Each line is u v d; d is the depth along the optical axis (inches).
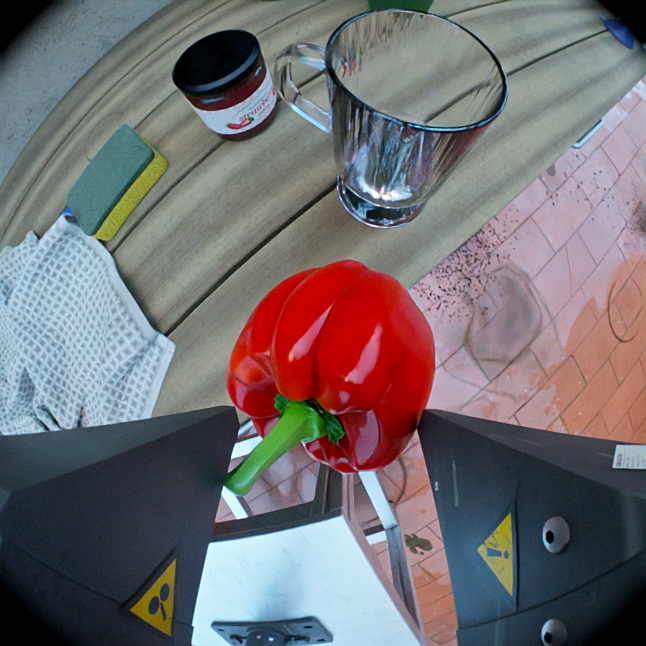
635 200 29.01
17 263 8.36
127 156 7.99
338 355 3.65
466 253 31.53
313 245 9.02
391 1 6.89
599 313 30.52
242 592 11.97
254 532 12.03
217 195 9.15
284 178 9.00
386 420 3.73
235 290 9.22
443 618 33.77
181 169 9.17
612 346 30.51
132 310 8.82
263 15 8.70
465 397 32.19
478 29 8.15
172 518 2.04
